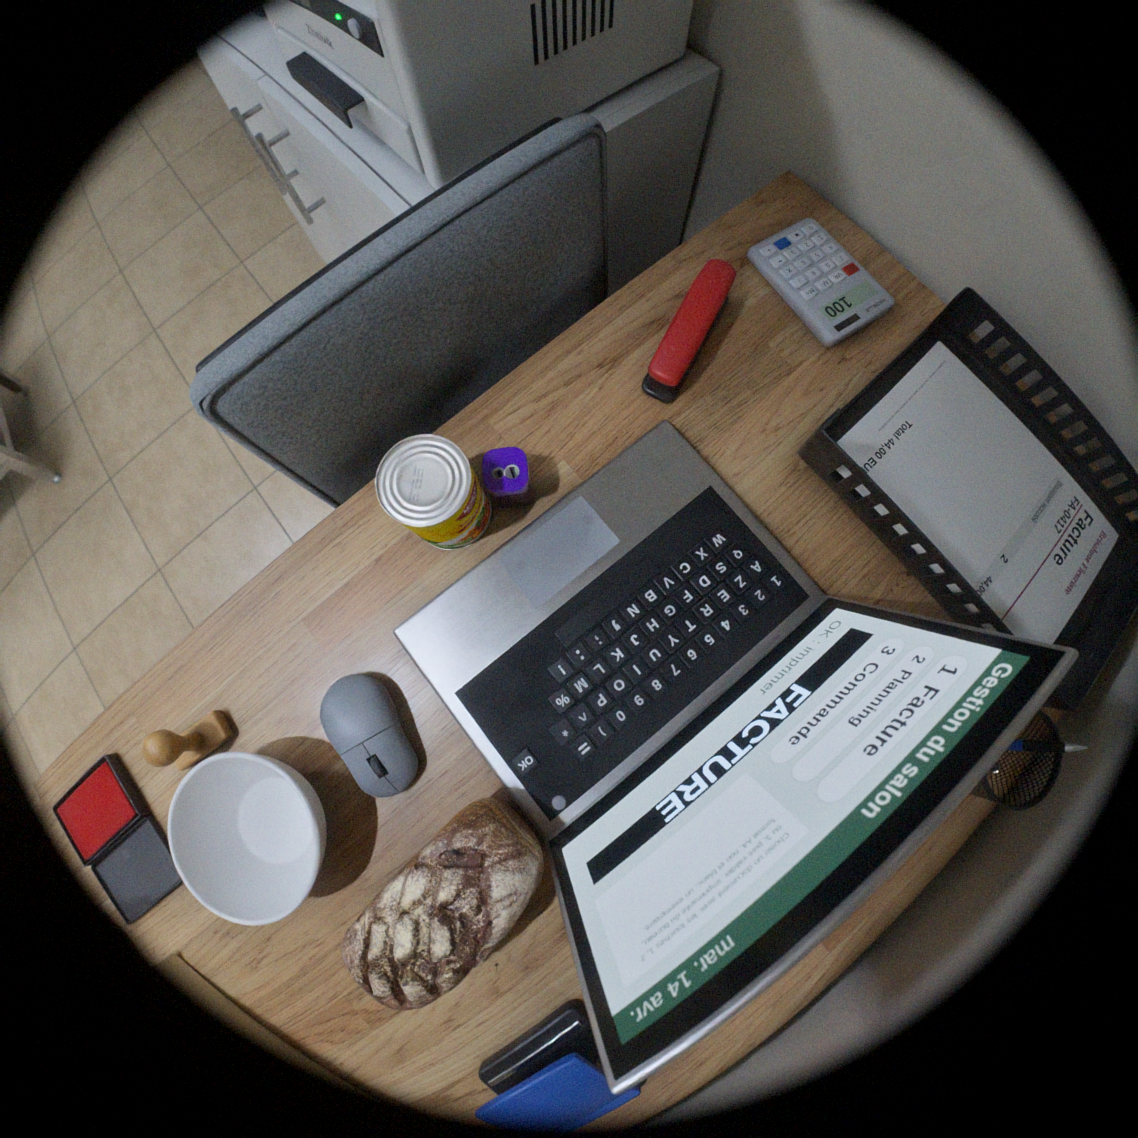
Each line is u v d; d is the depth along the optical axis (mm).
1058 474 502
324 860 437
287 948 418
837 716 333
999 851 405
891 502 438
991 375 529
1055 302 459
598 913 316
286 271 1446
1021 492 498
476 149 491
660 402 531
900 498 499
